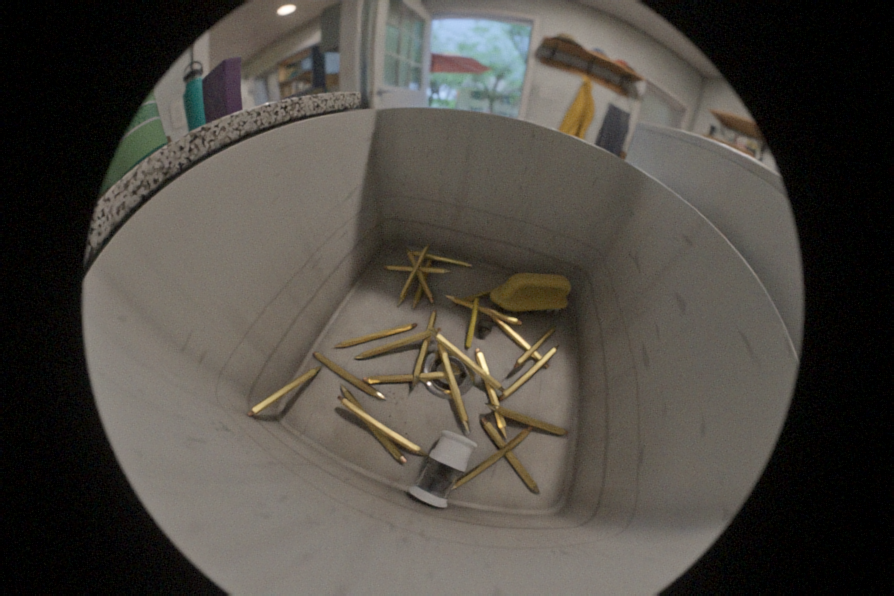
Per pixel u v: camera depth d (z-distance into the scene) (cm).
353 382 28.6
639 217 23.0
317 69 110.8
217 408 11.4
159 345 6.9
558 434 25.6
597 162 24.5
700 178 10.9
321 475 13.9
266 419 19.9
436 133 29.9
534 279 34.0
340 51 59.9
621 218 28.0
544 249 40.2
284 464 11.6
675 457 7.8
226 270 14.5
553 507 18.2
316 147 20.4
